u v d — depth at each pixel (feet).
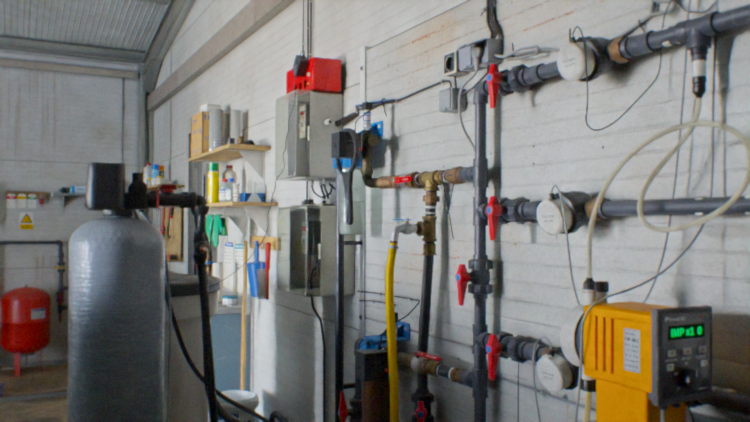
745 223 4.088
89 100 22.114
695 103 4.394
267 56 12.656
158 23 20.754
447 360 6.862
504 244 6.086
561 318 5.445
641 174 4.766
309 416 10.702
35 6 19.190
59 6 19.281
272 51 12.413
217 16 15.810
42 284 21.436
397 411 6.550
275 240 11.992
